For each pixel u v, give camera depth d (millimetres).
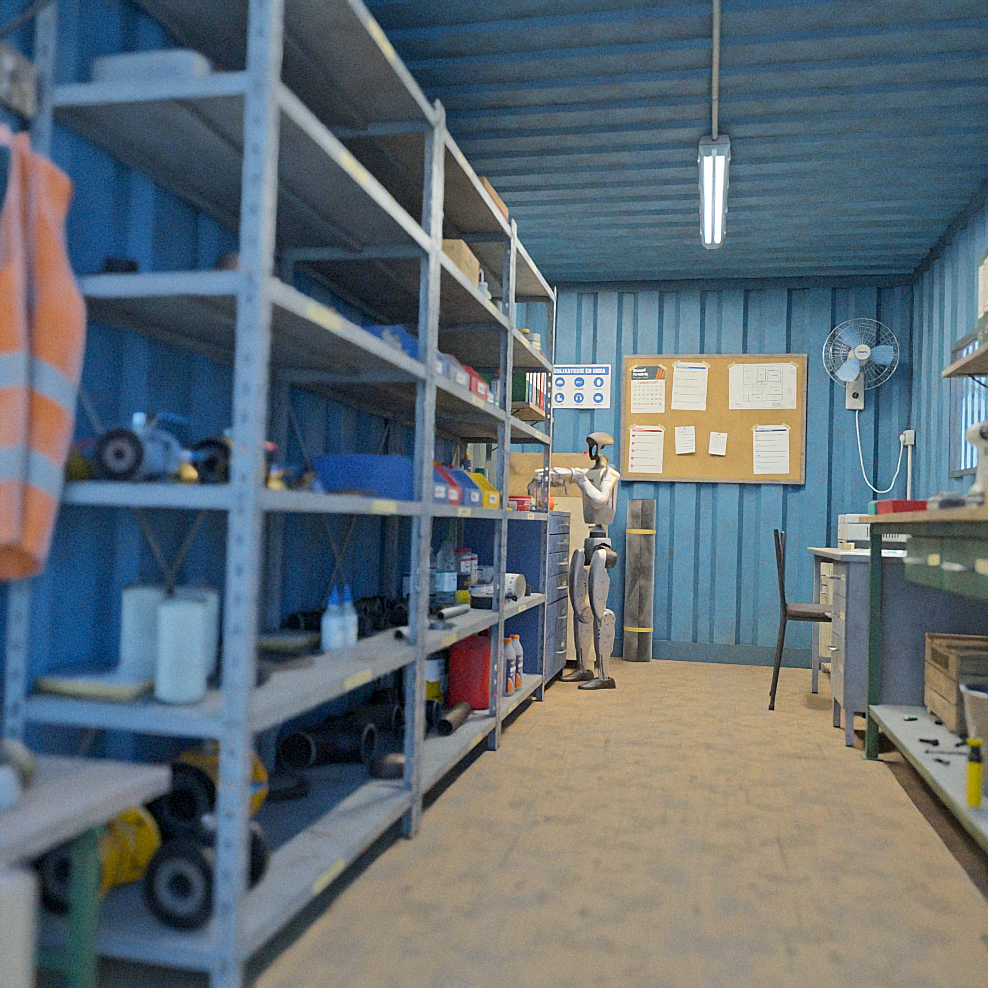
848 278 5814
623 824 2670
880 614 3537
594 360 6148
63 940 1622
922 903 2168
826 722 4184
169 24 2092
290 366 2588
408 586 3677
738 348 5942
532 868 2308
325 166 2025
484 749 3479
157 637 1936
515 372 4575
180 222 2171
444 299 3218
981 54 3111
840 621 3855
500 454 3544
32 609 1755
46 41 1688
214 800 2002
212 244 2332
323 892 2121
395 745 3007
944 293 4929
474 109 3676
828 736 3900
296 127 1826
